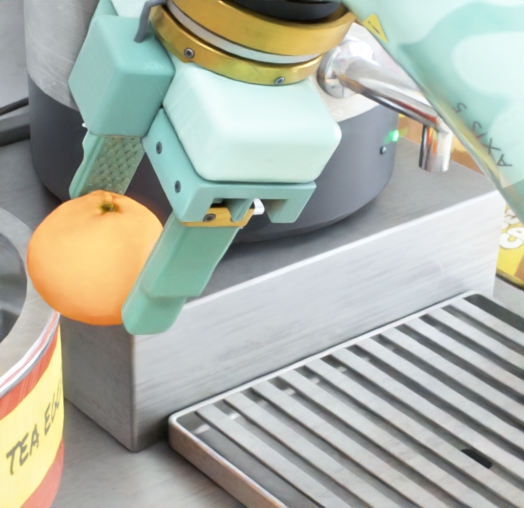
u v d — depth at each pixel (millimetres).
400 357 947
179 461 878
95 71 517
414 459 854
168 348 857
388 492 853
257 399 923
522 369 940
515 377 931
